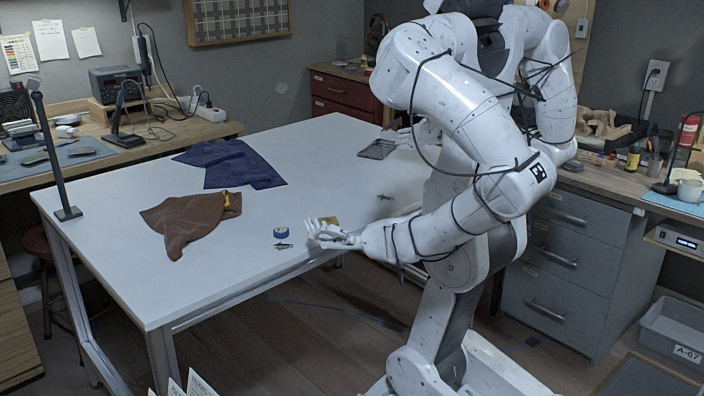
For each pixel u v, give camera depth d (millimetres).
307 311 2361
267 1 2665
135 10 2312
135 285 1201
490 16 1038
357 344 2173
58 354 2116
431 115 848
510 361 1555
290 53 2934
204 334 2223
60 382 1985
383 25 2932
